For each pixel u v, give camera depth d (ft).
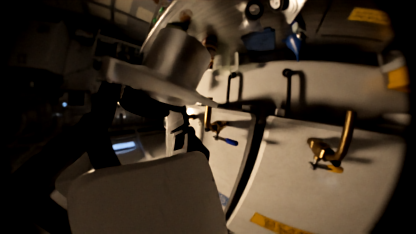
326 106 0.716
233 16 0.747
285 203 0.426
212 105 0.256
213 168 0.996
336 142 0.262
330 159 0.172
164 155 3.038
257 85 1.486
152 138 4.534
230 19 0.801
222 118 0.927
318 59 0.709
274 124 0.598
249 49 1.330
